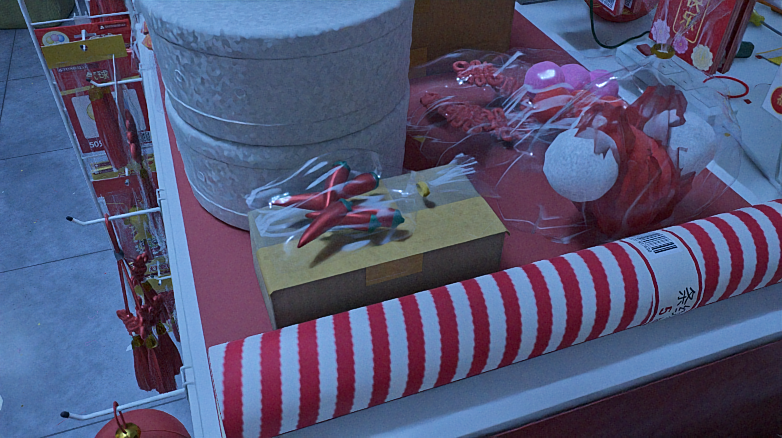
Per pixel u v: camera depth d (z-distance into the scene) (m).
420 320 0.463
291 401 0.431
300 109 0.528
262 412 0.426
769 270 0.541
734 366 0.549
